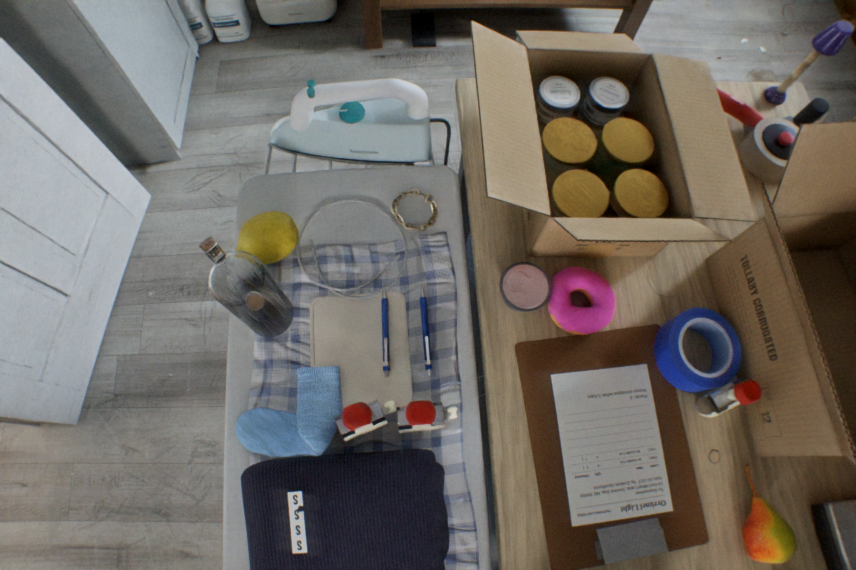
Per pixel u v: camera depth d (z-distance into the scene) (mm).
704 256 779
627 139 726
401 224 794
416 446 688
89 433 1548
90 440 1541
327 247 780
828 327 736
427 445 688
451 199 808
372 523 605
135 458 1526
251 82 1993
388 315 745
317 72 2006
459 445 688
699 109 714
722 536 645
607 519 652
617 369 718
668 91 718
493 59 688
